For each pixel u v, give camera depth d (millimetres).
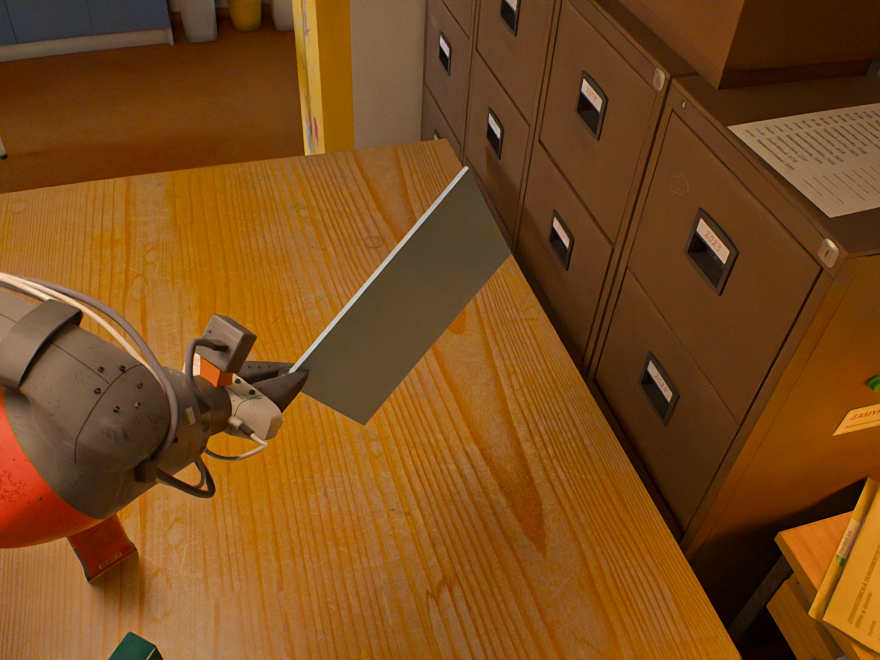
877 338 1035
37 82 3632
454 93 2157
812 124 1076
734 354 1122
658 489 1425
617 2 1328
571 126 1499
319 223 1689
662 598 1128
